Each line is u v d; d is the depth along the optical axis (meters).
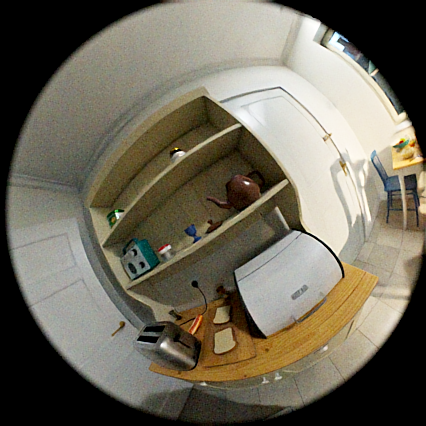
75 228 0.387
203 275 0.541
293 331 0.140
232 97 0.524
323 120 0.479
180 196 0.514
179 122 0.415
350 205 0.472
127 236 0.533
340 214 0.484
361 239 0.448
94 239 0.611
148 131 0.349
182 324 0.393
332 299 0.134
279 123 0.517
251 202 0.330
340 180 0.482
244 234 0.529
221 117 0.382
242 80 0.527
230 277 0.532
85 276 0.316
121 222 0.361
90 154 0.523
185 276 0.548
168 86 0.531
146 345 0.137
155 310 0.407
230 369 0.100
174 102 0.310
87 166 0.574
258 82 0.518
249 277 0.331
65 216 0.390
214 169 0.505
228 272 0.533
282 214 0.489
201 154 0.368
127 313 0.532
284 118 0.513
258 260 0.388
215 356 0.154
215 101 0.319
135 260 0.368
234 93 0.510
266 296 0.236
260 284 0.277
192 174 0.474
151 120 0.322
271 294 0.233
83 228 0.583
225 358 0.138
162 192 0.432
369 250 0.336
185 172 0.417
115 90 0.270
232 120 0.340
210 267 0.539
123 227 0.409
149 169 0.528
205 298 0.541
